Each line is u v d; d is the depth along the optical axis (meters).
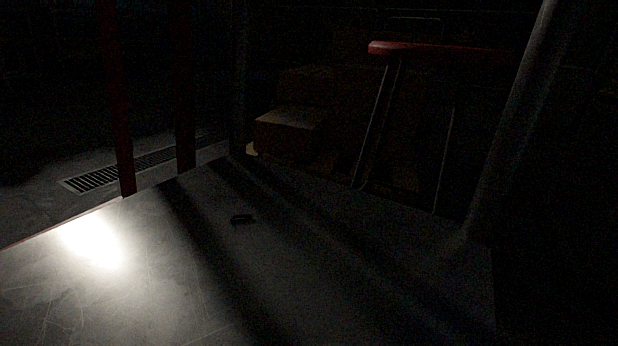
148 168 1.497
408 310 0.315
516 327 0.790
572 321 0.820
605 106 1.087
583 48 3.239
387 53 0.649
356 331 0.288
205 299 0.310
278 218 0.453
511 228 1.224
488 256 0.405
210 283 0.330
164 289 0.318
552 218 1.220
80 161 1.519
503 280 0.946
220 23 5.562
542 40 0.341
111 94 0.864
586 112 1.231
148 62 4.513
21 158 1.505
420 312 0.313
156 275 0.335
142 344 0.262
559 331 0.787
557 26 0.330
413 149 1.612
